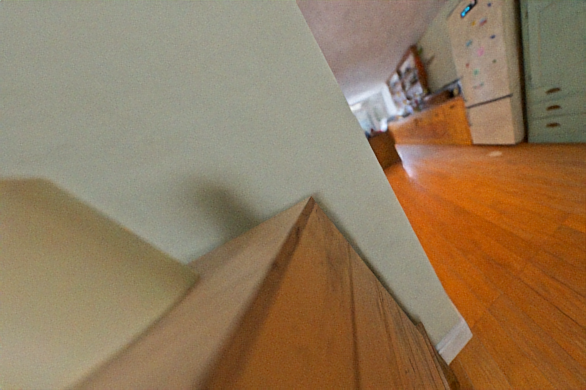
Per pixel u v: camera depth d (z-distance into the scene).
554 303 0.578
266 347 0.063
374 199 0.306
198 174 0.193
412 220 1.362
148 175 0.176
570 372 0.447
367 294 0.193
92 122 0.153
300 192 0.247
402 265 0.377
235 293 0.076
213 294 0.084
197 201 0.197
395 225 0.342
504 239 0.869
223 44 0.179
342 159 0.264
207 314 0.071
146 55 0.159
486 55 1.501
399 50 2.933
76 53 0.142
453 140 2.687
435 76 3.011
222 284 0.090
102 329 0.071
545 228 0.828
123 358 0.068
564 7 1.058
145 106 0.165
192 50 0.171
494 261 0.791
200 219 0.202
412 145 4.185
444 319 0.511
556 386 0.438
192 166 0.189
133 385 0.053
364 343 0.129
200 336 0.060
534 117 1.528
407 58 3.460
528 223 0.892
